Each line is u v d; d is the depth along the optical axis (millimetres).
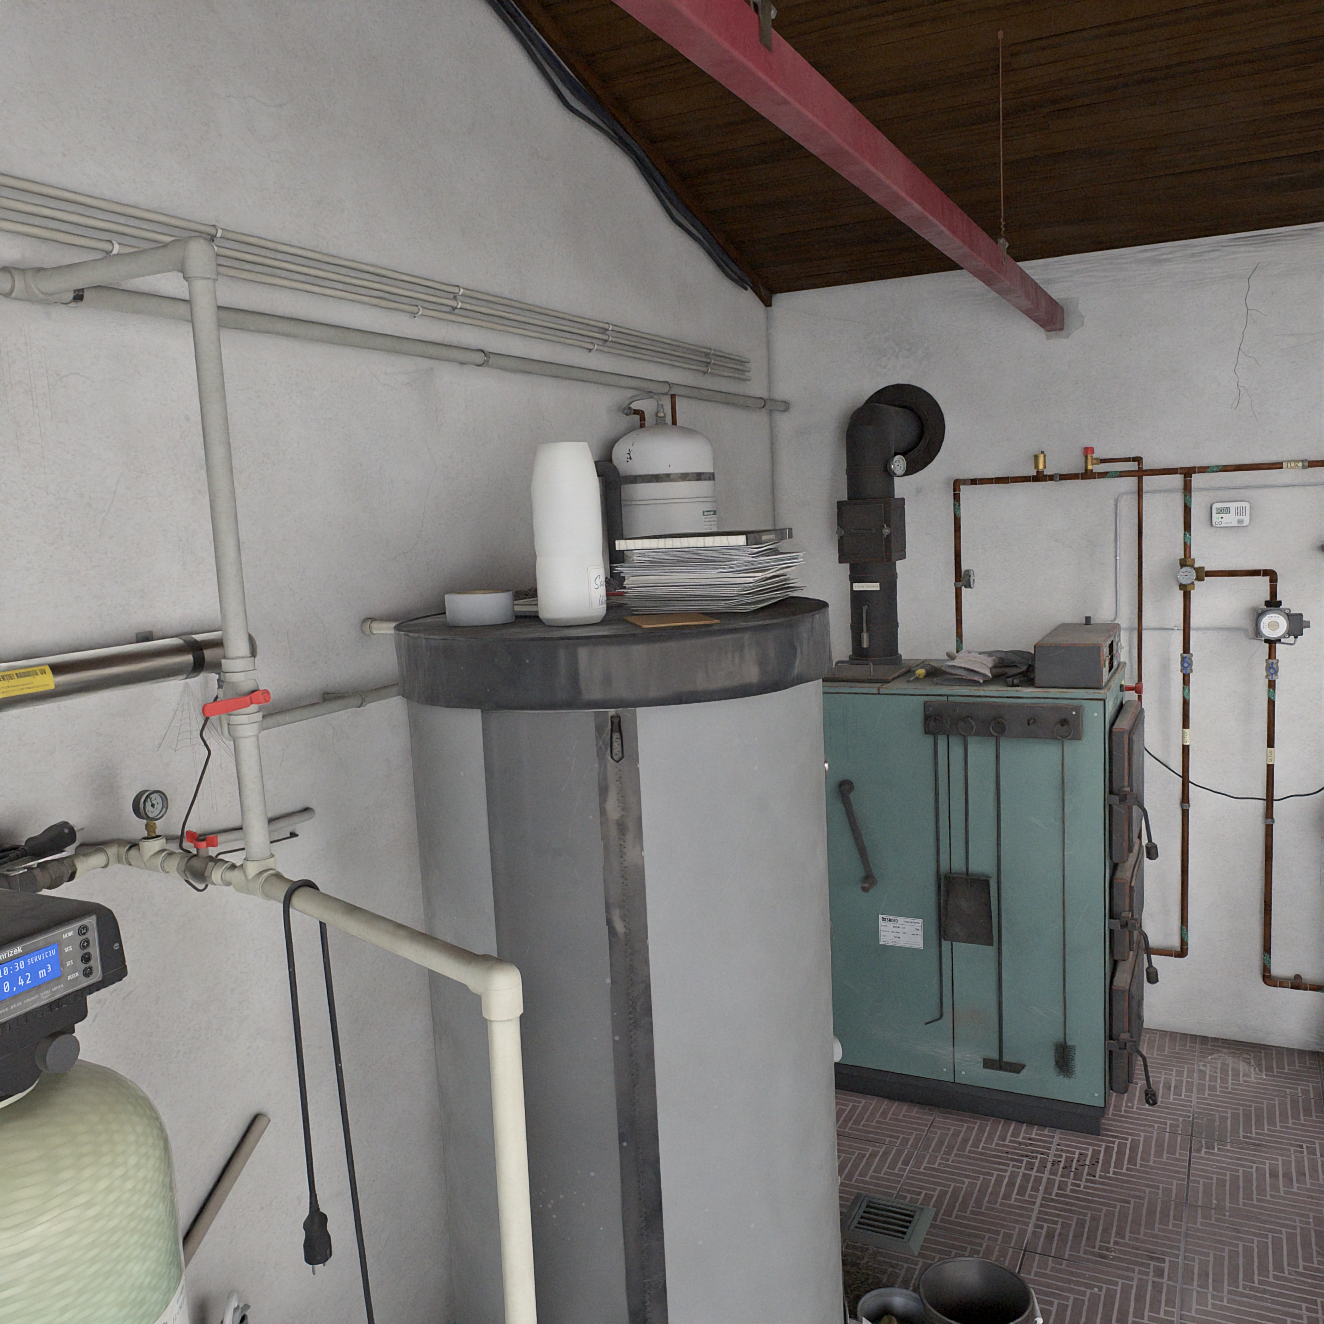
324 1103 2220
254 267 2039
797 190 3526
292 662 2132
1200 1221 2932
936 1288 2518
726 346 3901
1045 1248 2856
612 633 1586
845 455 4177
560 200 2946
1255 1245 2829
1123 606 3843
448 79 2527
